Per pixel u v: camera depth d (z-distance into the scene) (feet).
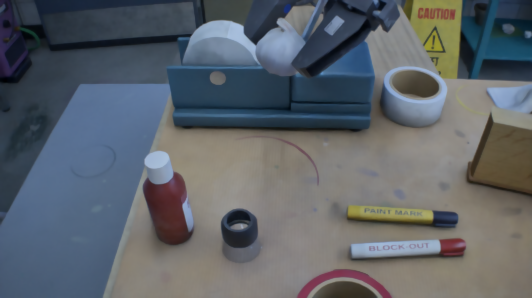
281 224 1.889
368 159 2.154
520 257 1.709
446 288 1.633
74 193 2.635
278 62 1.382
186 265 1.752
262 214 1.931
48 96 7.640
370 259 1.747
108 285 1.702
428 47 6.821
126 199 2.595
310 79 2.135
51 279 2.200
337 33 1.316
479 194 1.966
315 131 2.312
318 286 1.498
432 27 6.681
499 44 7.194
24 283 2.179
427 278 1.670
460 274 1.673
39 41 8.371
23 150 6.631
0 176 6.230
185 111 2.303
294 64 1.346
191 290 1.670
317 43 1.334
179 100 2.289
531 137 1.741
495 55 6.941
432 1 6.509
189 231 1.821
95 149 2.915
